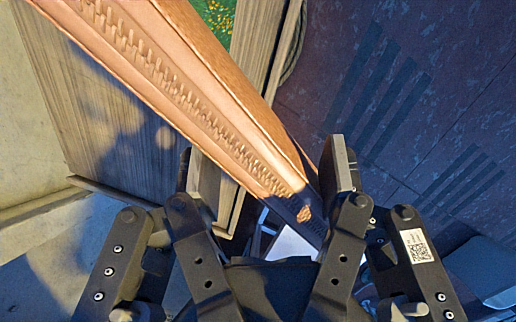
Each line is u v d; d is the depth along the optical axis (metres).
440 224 1.320
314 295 0.052
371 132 0.921
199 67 0.055
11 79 0.258
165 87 0.057
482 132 0.929
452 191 1.147
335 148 0.078
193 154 0.075
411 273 0.062
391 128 0.911
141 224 0.064
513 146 0.976
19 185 0.304
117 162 0.304
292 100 0.831
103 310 0.055
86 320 0.055
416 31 0.697
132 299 0.063
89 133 0.275
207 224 0.081
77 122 0.266
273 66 0.220
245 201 1.171
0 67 0.245
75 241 0.444
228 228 0.402
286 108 0.849
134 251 0.062
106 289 0.057
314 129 0.909
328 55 0.736
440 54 0.739
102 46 0.051
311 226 0.100
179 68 0.054
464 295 1.976
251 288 0.059
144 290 0.068
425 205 1.212
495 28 0.695
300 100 0.831
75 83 0.237
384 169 1.048
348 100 0.834
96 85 0.239
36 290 0.386
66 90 0.242
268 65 0.229
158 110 0.063
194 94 0.058
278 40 0.216
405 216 0.066
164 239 0.074
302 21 0.642
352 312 0.058
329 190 0.082
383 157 1.003
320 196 0.090
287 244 0.535
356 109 0.856
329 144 0.081
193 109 0.061
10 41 0.246
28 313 0.385
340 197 0.075
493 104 0.852
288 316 0.057
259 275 0.061
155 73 0.055
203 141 0.069
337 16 0.669
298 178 0.082
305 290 0.060
